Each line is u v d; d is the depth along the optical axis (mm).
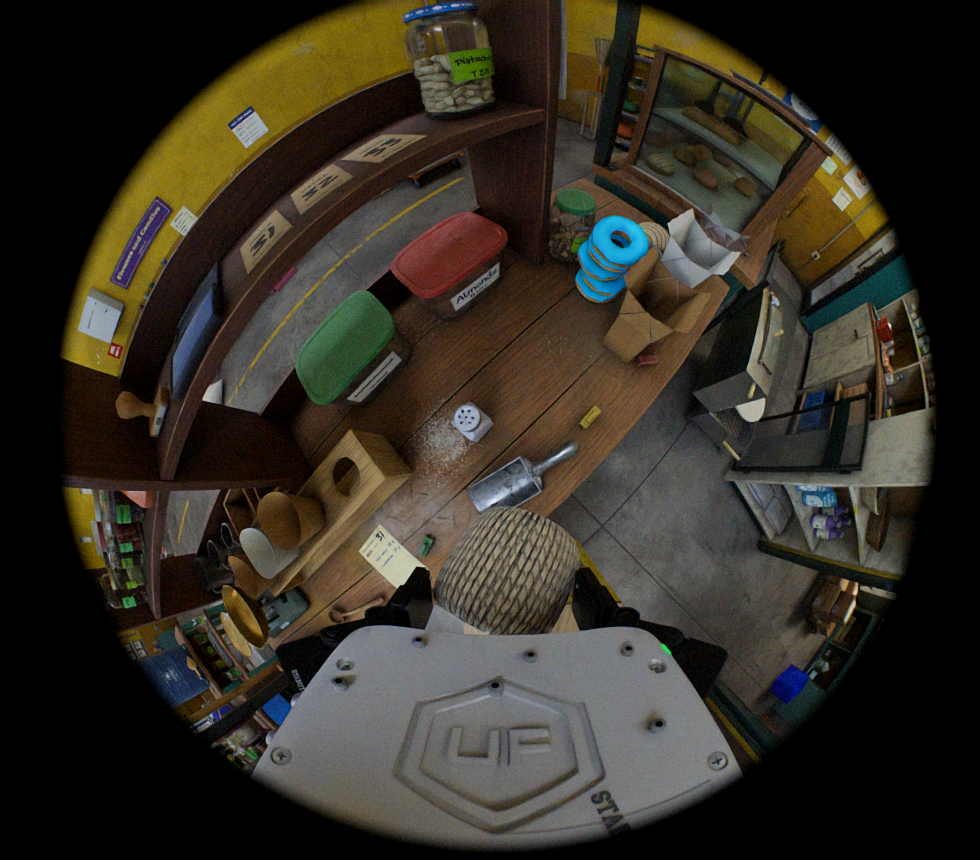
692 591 1055
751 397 625
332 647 59
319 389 367
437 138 154
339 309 388
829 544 466
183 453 185
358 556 439
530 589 105
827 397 830
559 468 438
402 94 146
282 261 151
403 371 490
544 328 480
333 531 341
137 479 91
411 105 169
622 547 1164
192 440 212
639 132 342
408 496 451
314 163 169
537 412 456
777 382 1184
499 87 151
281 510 313
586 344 469
